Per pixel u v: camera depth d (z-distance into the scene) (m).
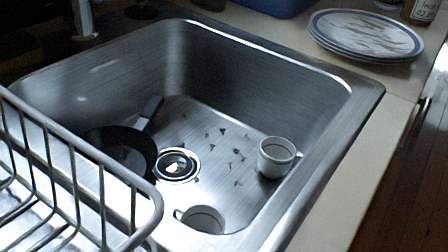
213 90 0.766
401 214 1.567
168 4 0.773
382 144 0.484
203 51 0.740
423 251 1.425
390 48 0.680
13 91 0.499
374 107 0.547
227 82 0.737
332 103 0.622
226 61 0.718
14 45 0.518
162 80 0.774
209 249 0.333
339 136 0.483
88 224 0.347
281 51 0.660
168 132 0.713
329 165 0.435
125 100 0.702
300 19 0.794
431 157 1.889
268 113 0.712
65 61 0.560
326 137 0.478
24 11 0.611
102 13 0.709
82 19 0.587
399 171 1.780
